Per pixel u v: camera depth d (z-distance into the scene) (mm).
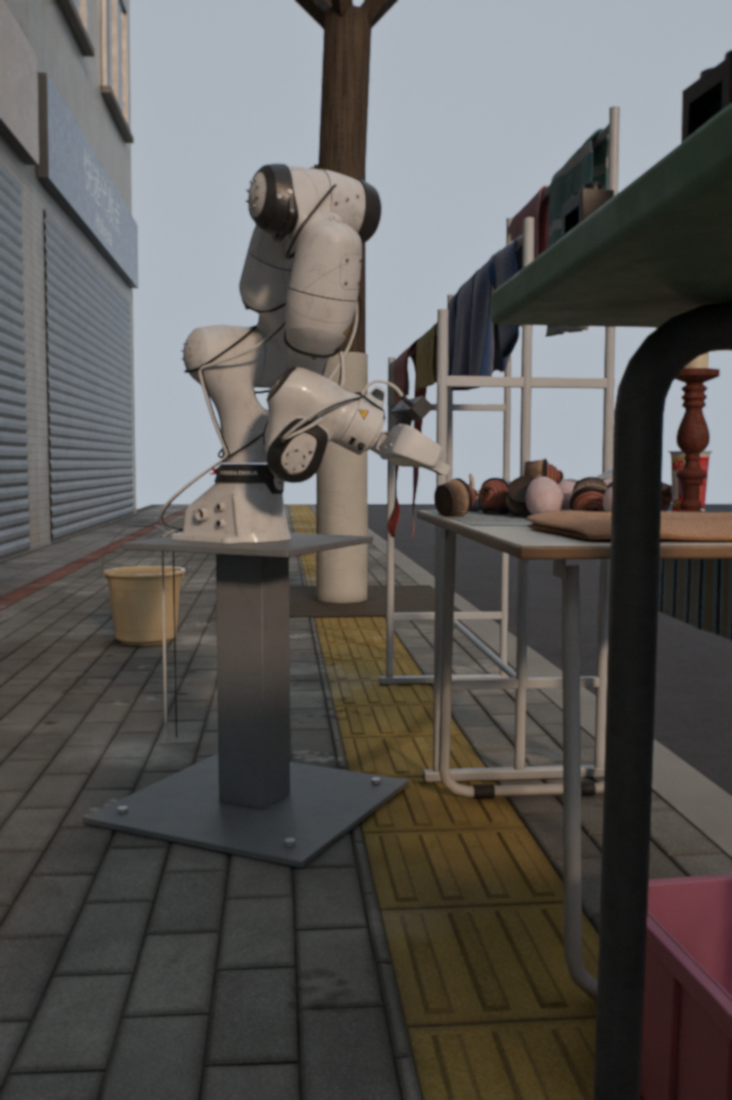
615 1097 455
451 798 1879
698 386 1431
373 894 1459
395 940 1324
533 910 1414
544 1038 1095
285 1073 1027
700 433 1432
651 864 1568
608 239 328
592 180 2047
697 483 1446
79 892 1461
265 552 1593
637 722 437
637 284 394
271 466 1576
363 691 2777
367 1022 1120
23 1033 1098
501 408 2808
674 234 307
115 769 2050
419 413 1565
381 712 2528
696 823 1743
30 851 1612
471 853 1613
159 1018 1127
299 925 1359
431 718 2472
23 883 1494
